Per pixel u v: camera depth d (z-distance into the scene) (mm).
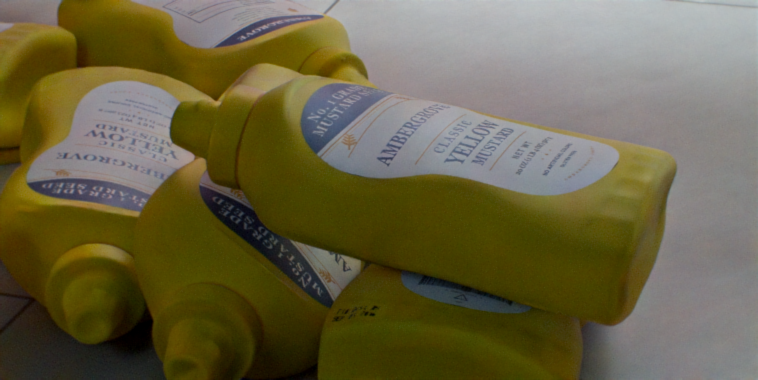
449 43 1110
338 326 744
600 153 751
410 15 1149
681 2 1145
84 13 1047
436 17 1144
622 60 1077
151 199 800
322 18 1024
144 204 846
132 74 946
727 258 882
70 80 938
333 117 759
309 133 750
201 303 753
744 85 1041
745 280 864
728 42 1091
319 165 738
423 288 756
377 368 748
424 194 731
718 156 970
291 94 767
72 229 824
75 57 1041
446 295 751
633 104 1027
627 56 1082
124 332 826
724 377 798
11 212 842
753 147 977
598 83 1052
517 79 1062
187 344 745
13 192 850
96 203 835
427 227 734
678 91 1038
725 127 998
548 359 735
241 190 803
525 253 719
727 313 841
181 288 769
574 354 747
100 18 1041
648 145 985
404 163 739
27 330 858
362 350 744
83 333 802
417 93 1053
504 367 731
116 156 878
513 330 738
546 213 720
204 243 770
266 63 889
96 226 823
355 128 755
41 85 941
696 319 838
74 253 814
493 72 1072
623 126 1005
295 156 742
